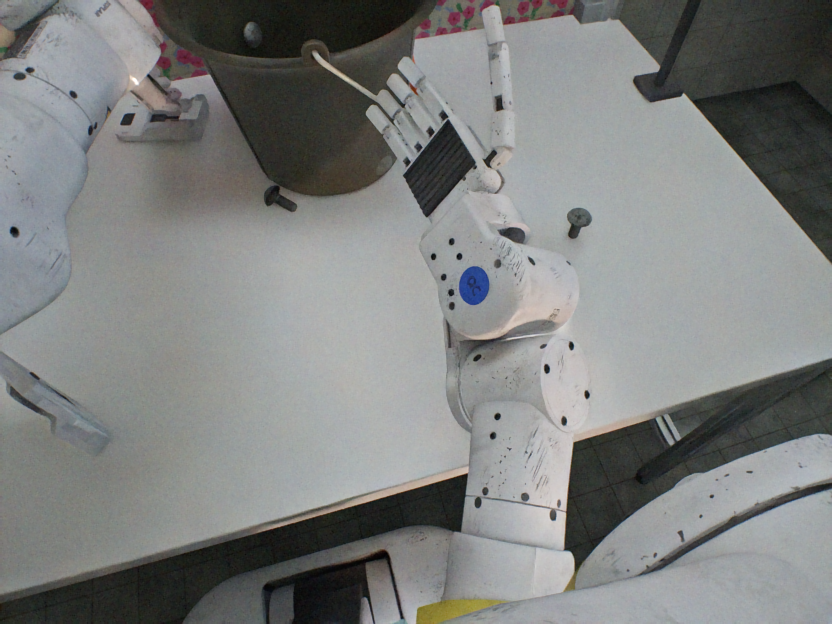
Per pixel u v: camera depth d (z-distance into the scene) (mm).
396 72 599
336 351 597
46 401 446
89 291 642
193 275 654
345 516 1196
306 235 687
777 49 1882
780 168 1789
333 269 658
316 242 681
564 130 794
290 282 648
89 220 704
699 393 567
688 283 644
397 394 569
